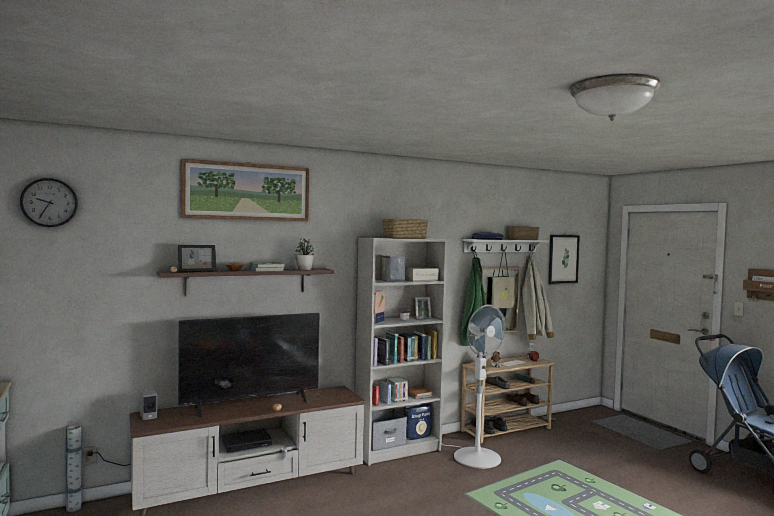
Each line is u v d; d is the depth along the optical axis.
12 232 3.168
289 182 3.918
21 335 3.215
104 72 2.102
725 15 1.418
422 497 3.570
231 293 3.778
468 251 4.689
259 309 3.876
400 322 4.143
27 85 2.335
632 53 1.736
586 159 4.309
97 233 3.373
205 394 3.525
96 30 1.639
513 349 5.009
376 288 4.283
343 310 4.184
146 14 1.503
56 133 3.244
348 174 4.145
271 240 3.891
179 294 3.618
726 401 3.921
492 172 4.789
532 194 5.019
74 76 2.171
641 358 5.168
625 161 4.376
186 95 2.451
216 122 3.092
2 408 3.043
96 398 3.418
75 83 2.282
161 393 3.597
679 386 4.819
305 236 4.009
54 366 3.302
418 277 4.193
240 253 3.793
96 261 3.379
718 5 1.358
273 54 1.831
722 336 4.280
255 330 3.657
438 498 3.561
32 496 3.284
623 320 5.336
